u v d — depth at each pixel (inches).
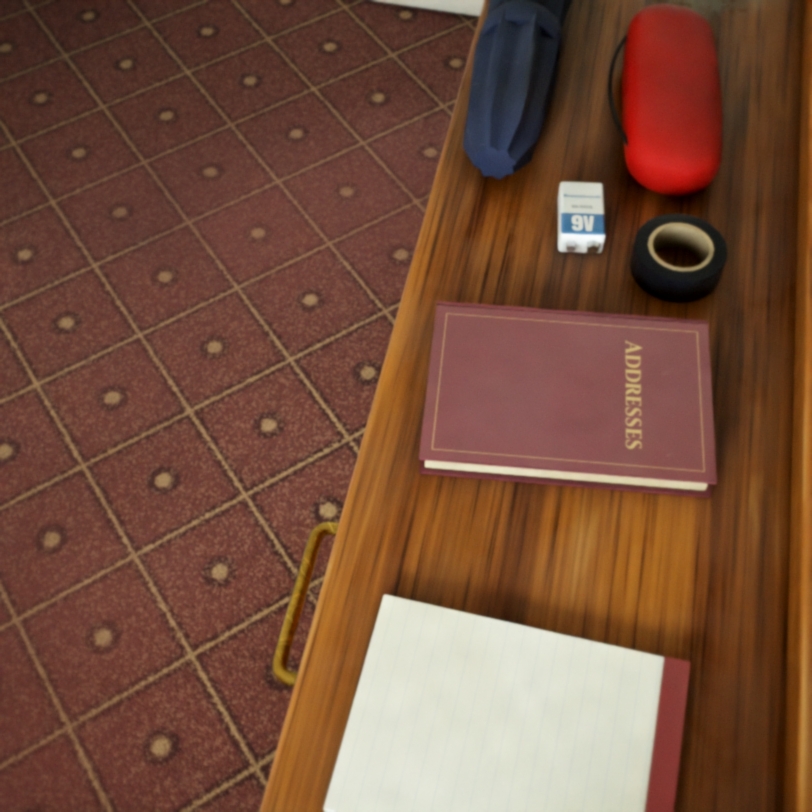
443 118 79.16
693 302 26.09
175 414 65.40
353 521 22.99
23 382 66.82
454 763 19.90
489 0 32.44
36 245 72.93
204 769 53.90
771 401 24.51
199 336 68.58
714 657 21.26
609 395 23.89
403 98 80.38
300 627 57.90
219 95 80.81
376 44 83.75
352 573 22.34
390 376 25.02
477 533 22.80
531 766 19.85
